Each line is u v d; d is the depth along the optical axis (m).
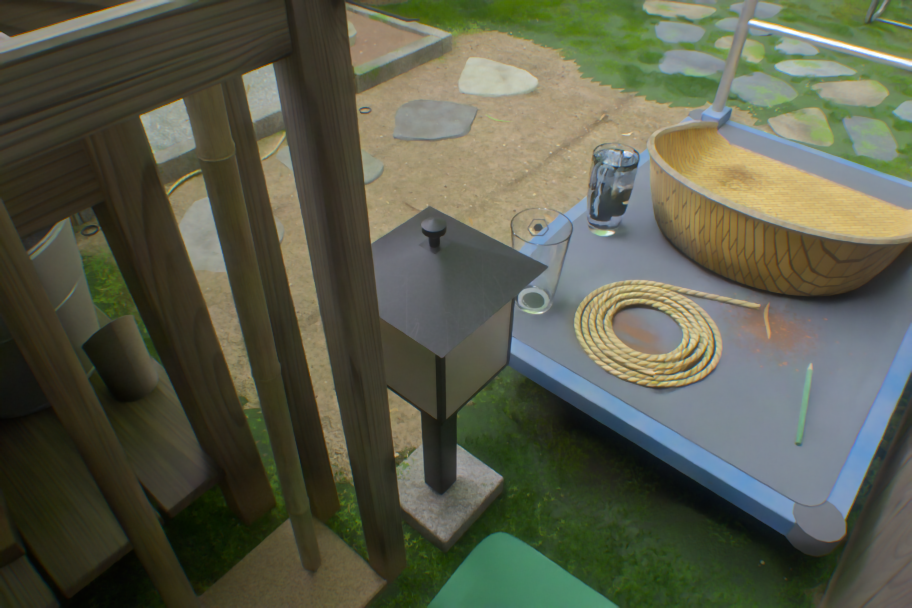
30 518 0.813
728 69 1.382
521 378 1.192
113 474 0.533
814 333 0.985
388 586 0.915
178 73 0.350
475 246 0.699
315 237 0.513
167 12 0.331
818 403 0.887
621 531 0.975
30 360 0.442
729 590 0.905
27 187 0.521
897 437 1.015
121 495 0.551
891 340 0.975
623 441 1.093
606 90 2.060
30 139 0.308
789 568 0.932
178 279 0.672
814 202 1.232
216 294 1.359
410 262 0.673
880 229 1.171
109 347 0.870
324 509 0.961
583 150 1.786
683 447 0.838
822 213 1.206
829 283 0.996
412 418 1.128
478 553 0.919
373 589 0.891
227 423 0.832
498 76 2.114
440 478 0.942
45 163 0.523
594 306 1.004
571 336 0.979
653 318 1.008
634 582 0.917
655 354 0.952
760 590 0.910
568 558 0.944
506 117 1.927
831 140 1.832
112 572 0.921
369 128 1.872
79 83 0.313
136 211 0.601
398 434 1.104
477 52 2.270
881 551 0.702
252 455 0.902
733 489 0.799
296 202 1.603
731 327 0.994
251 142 0.568
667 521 0.987
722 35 2.395
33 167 0.517
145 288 0.649
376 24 2.349
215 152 0.474
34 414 0.931
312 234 0.514
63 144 0.322
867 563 0.734
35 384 0.894
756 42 2.346
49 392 0.462
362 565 0.916
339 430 1.109
